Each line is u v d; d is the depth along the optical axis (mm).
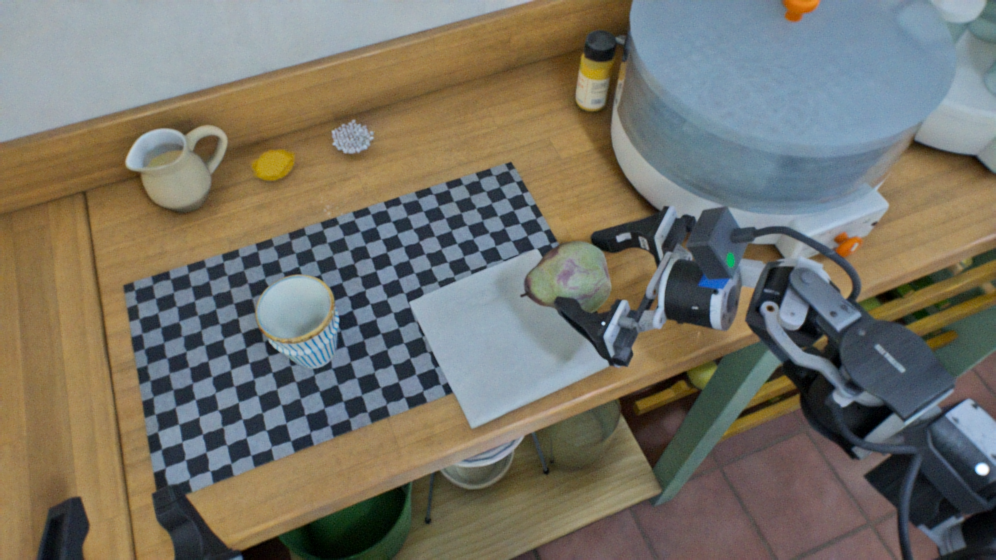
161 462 689
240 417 713
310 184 878
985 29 924
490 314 770
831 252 518
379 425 711
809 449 1619
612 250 706
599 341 610
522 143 913
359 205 860
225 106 852
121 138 833
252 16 796
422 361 744
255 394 726
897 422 497
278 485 679
